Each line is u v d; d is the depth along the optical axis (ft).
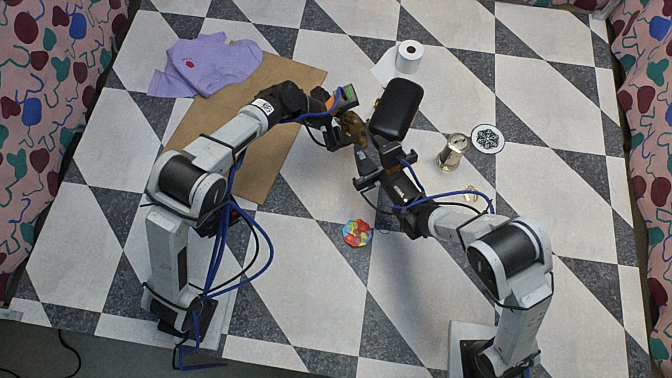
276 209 3.168
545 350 2.791
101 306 2.884
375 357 2.770
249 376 5.082
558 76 3.663
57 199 3.188
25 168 2.874
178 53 3.514
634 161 3.278
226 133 2.084
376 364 2.754
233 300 2.907
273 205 3.180
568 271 2.998
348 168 3.304
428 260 3.024
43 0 2.888
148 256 3.022
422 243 3.073
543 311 1.836
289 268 2.996
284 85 2.386
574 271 2.998
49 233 3.083
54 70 3.061
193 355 5.169
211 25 3.861
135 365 5.119
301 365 2.749
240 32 3.830
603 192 3.238
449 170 3.270
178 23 3.869
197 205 1.854
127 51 3.740
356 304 2.902
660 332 2.752
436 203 2.474
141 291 2.926
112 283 2.946
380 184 2.771
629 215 3.166
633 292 2.942
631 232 3.114
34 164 2.986
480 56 3.741
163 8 3.940
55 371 5.083
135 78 3.627
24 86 2.840
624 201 3.210
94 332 2.818
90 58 3.471
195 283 2.903
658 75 3.142
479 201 3.203
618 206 3.194
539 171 3.304
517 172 3.300
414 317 2.871
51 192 3.144
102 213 3.147
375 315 2.874
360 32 3.838
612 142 3.411
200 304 2.456
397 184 2.657
